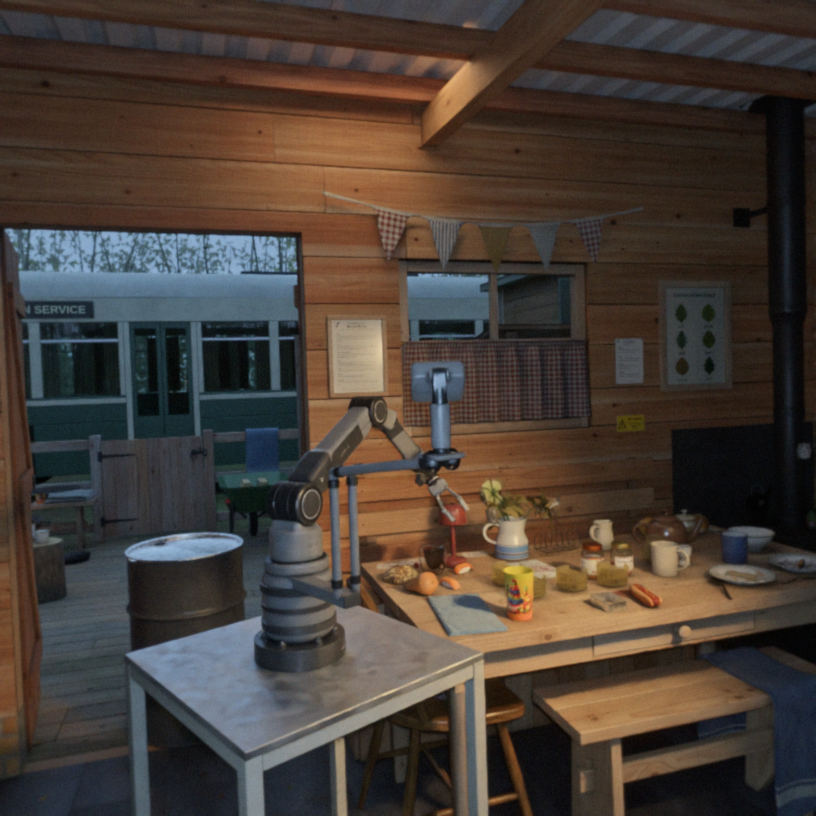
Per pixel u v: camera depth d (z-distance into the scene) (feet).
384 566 7.807
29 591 9.381
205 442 21.310
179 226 8.561
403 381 9.461
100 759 8.499
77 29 7.490
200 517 21.315
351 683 4.532
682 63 8.410
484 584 7.010
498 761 8.163
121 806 7.522
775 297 10.135
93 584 16.177
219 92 8.659
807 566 7.197
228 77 8.259
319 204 9.060
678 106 10.123
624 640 6.208
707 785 7.557
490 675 5.836
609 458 10.431
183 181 8.560
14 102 7.993
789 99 9.893
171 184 8.520
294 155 8.948
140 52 7.967
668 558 7.039
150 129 8.429
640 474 10.453
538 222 9.992
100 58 7.846
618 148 10.352
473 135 9.667
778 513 10.304
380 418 5.795
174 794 7.712
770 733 7.117
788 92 8.925
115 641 12.463
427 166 9.480
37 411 26.703
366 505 9.342
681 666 7.273
